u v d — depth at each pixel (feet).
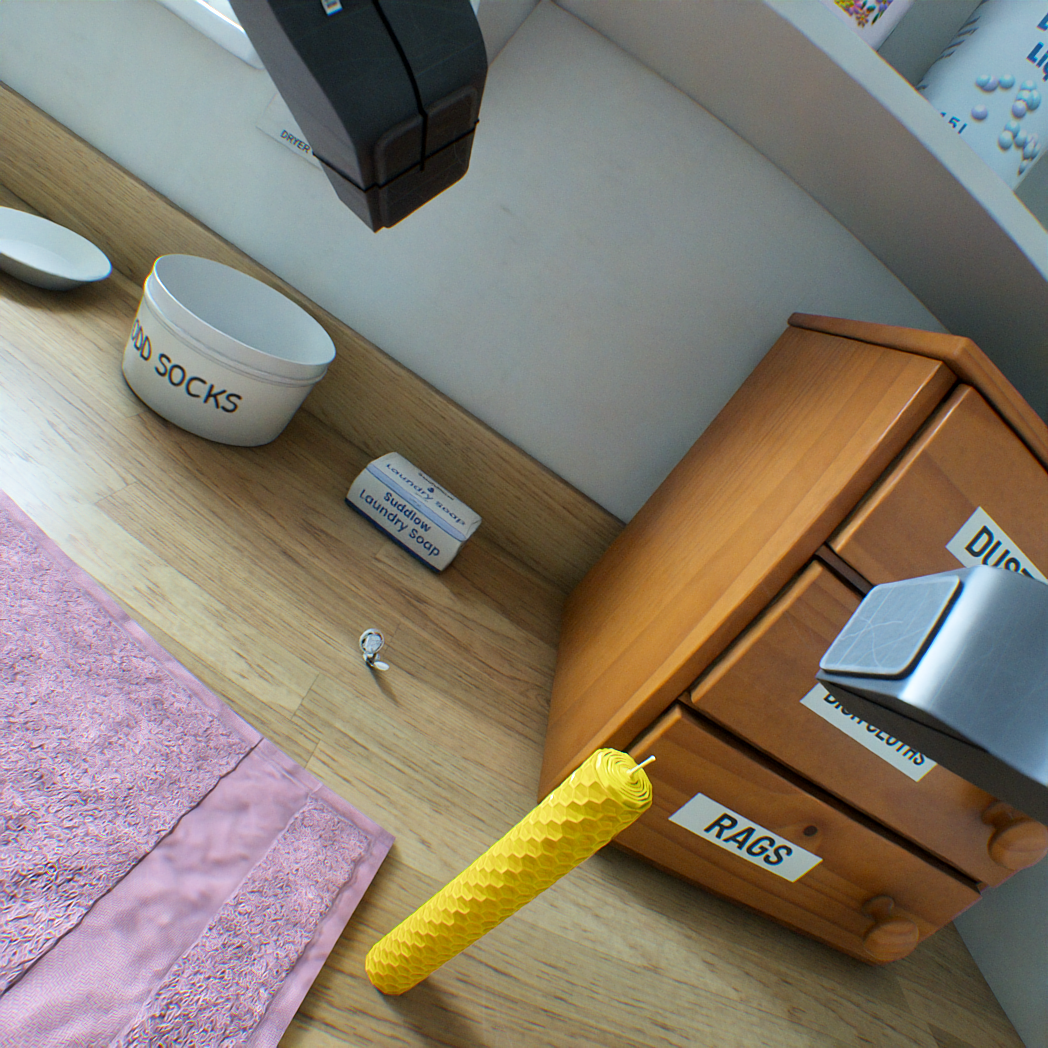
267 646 0.973
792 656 0.907
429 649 1.257
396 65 0.206
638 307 1.699
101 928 0.488
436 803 0.933
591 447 1.828
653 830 1.026
